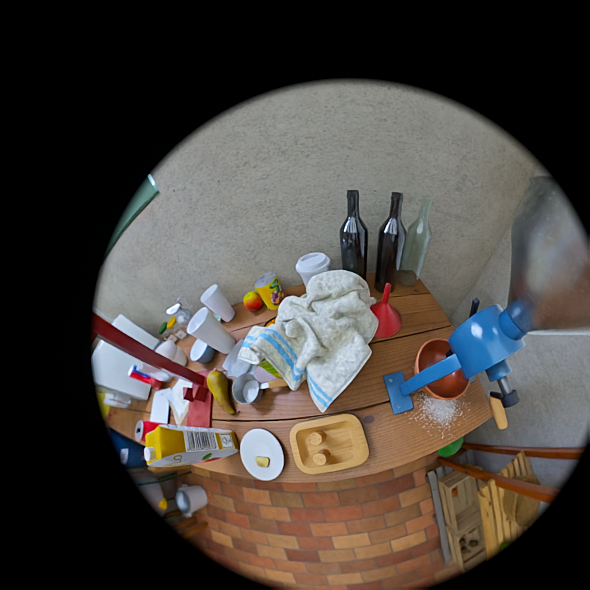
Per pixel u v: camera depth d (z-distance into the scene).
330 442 0.245
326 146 0.150
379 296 0.446
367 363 0.335
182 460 0.088
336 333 0.264
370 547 0.417
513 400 0.100
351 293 0.282
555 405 0.213
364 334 0.323
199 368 0.331
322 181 0.226
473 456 0.677
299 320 0.255
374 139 0.142
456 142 0.115
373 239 0.403
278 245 0.352
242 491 0.632
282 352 0.256
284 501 0.641
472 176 0.188
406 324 0.388
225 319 0.411
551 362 0.255
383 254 0.459
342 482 0.759
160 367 0.162
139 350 0.112
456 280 0.619
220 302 0.358
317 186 0.235
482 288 0.605
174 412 0.240
